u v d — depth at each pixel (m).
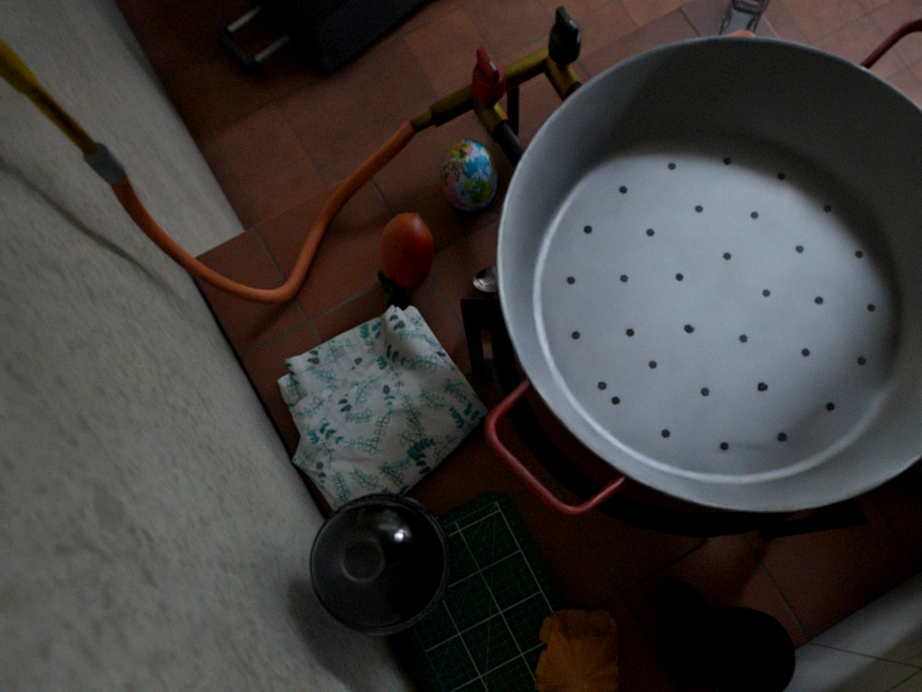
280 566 0.329
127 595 0.187
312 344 0.496
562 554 0.475
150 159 0.631
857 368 0.364
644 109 0.366
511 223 0.333
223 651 0.223
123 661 0.169
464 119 0.526
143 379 0.292
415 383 0.472
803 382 0.363
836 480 0.325
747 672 0.421
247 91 1.195
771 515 0.394
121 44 0.936
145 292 0.369
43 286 0.247
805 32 1.229
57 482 0.185
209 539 0.264
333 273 0.505
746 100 0.370
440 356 0.480
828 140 0.372
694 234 0.375
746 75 0.358
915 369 0.353
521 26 1.223
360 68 1.205
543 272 0.370
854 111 0.356
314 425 0.471
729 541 0.478
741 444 0.357
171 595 0.210
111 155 0.306
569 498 0.481
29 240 0.258
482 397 0.492
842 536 0.480
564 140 0.349
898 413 0.346
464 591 0.467
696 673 0.388
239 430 0.396
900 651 0.372
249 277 0.504
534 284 0.367
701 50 0.346
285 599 0.309
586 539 0.477
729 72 0.357
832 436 0.358
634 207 0.377
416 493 0.480
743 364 0.364
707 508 0.481
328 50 1.137
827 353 0.366
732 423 0.359
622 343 0.365
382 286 0.504
